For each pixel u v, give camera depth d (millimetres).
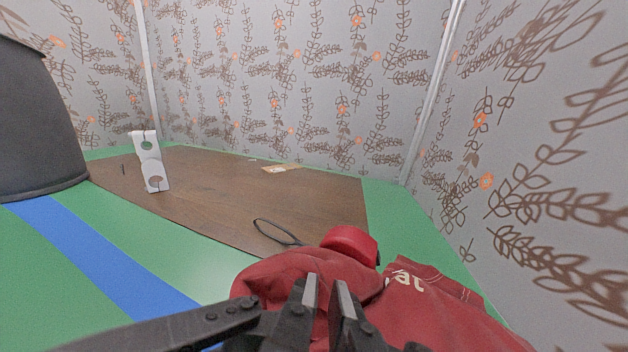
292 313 52
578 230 107
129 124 661
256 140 643
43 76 238
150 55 641
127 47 570
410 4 345
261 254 200
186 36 557
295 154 614
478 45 249
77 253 156
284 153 627
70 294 120
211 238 216
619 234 95
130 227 211
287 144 608
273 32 471
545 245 122
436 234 278
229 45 526
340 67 457
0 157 203
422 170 410
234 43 518
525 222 142
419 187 409
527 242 136
